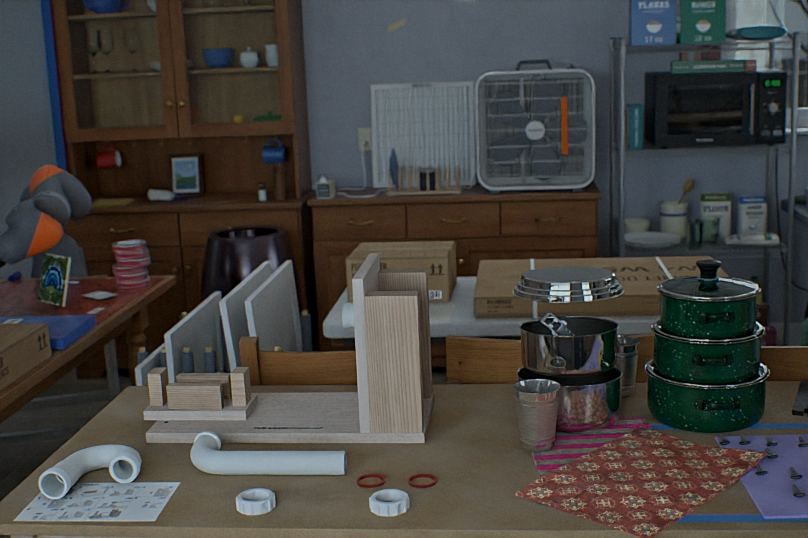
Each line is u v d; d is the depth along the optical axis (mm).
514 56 5032
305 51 5124
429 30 5045
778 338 5183
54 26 5198
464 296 3347
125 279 3520
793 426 1804
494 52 5037
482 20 5011
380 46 5084
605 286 1784
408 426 1800
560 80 4799
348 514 1539
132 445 1844
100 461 1727
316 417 1898
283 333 3361
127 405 2058
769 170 4922
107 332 3111
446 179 4823
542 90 4740
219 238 4510
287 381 2195
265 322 3153
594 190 4776
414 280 1931
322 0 5064
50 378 2974
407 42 5067
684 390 1783
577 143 4756
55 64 5234
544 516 1506
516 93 4844
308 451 1687
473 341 2162
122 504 1600
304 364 2181
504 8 4989
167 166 5304
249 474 1691
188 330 3211
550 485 1596
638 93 5012
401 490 1615
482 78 4719
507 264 3486
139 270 3541
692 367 1776
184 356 3101
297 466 1672
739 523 1455
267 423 1877
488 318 3069
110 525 1530
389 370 1781
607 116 5050
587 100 4699
